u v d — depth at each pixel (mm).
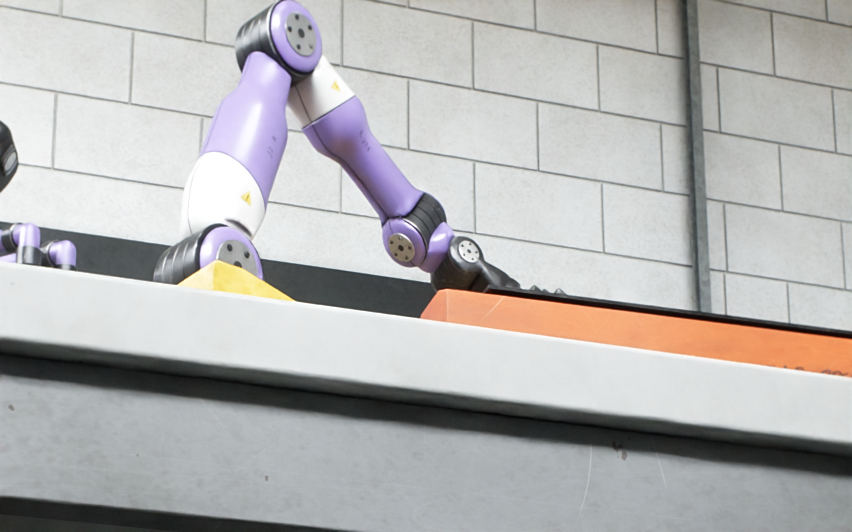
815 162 5454
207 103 4892
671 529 1027
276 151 1538
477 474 999
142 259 4669
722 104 5403
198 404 960
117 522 955
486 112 5150
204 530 967
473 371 997
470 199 5065
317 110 1608
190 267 1457
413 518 981
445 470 994
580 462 1020
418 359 989
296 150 4938
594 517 1015
